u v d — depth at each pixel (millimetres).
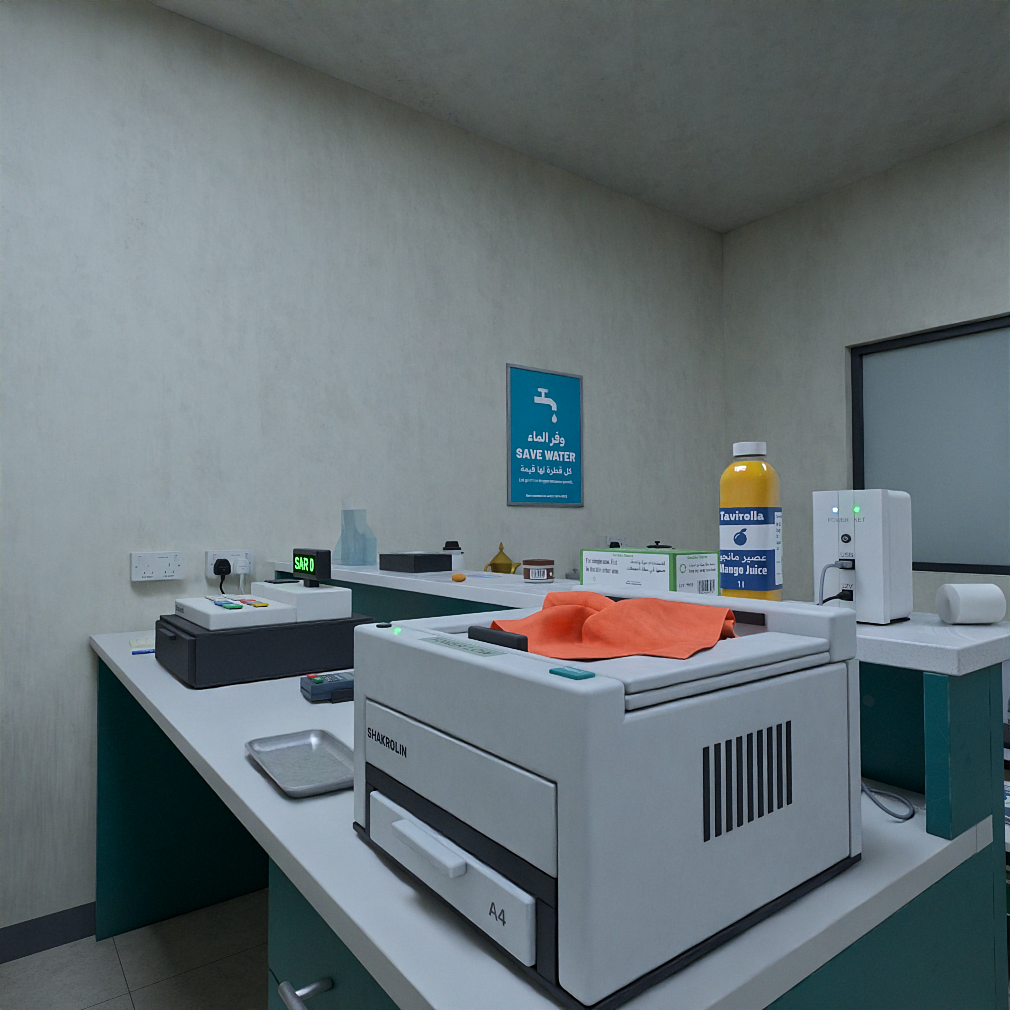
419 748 620
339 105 2596
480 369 2960
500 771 523
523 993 485
